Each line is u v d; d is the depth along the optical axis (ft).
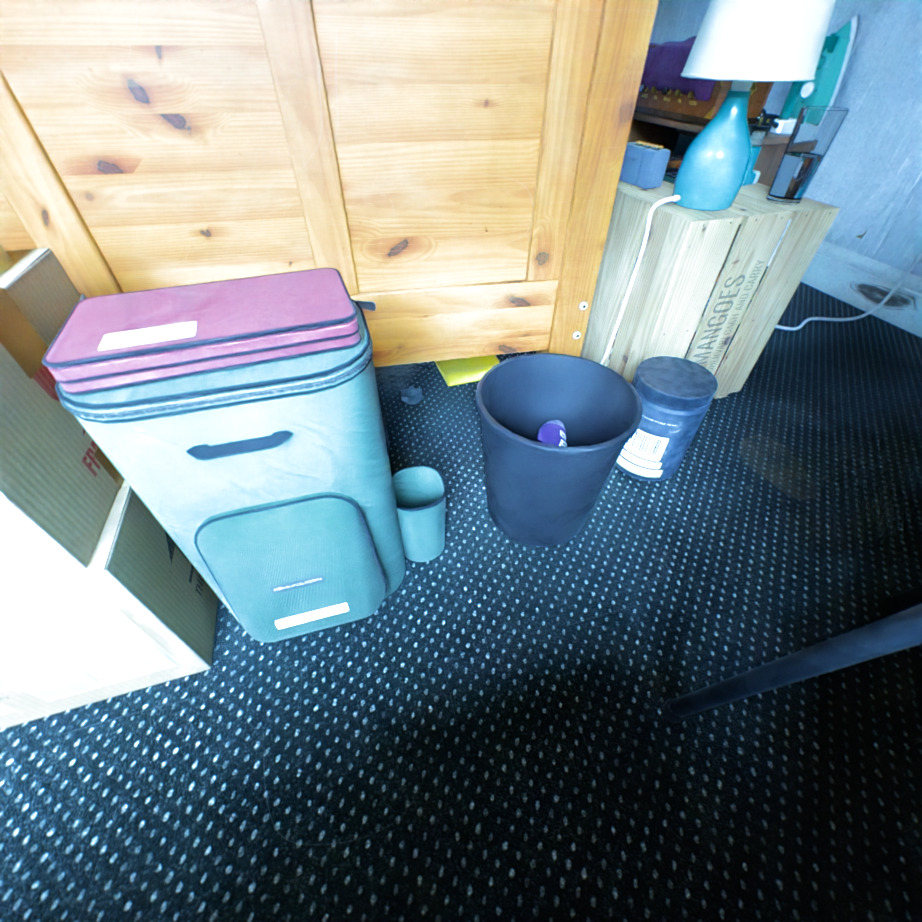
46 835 1.554
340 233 2.107
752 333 3.041
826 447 3.072
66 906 1.427
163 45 1.589
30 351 1.291
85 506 1.414
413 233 2.198
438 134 1.937
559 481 1.967
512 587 2.270
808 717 1.838
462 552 2.425
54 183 1.771
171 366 1.178
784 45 1.900
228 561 1.523
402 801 1.628
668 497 2.726
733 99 2.212
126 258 2.024
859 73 4.342
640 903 1.438
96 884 1.465
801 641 2.072
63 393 1.167
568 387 2.423
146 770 1.694
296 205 2.014
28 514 1.184
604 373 2.250
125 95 1.657
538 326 2.681
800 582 2.300
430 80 1.805
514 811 1.609
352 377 1.323
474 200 2.150
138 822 1.581
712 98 4.802
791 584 2.291
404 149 1.950
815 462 2.961
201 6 1.543
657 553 2.426
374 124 1.867
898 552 2.439
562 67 1.840
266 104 1.755
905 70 4.012
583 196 2.189
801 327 4.350
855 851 1.534
